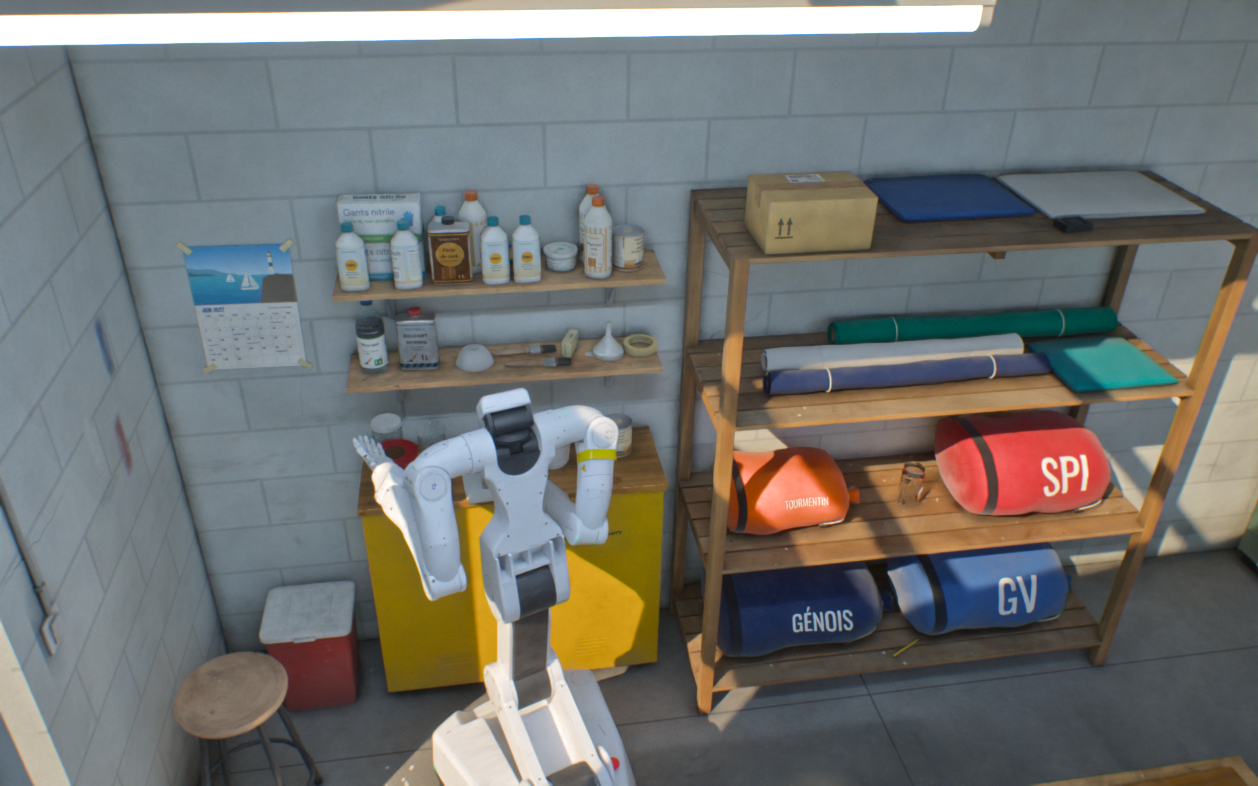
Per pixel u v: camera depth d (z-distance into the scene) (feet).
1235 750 11.392
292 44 8.813
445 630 11.242
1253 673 12.407
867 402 10.023
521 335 10.702
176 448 10.707
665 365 11.207
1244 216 11.485
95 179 9.005
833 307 11.184
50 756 7.435
